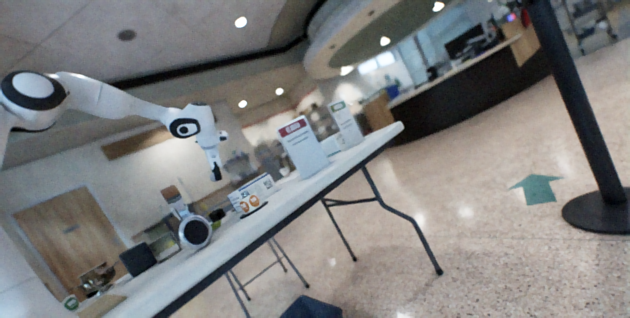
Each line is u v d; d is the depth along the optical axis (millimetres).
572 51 4349
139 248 858
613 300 724
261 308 1712
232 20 4187
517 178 1567
